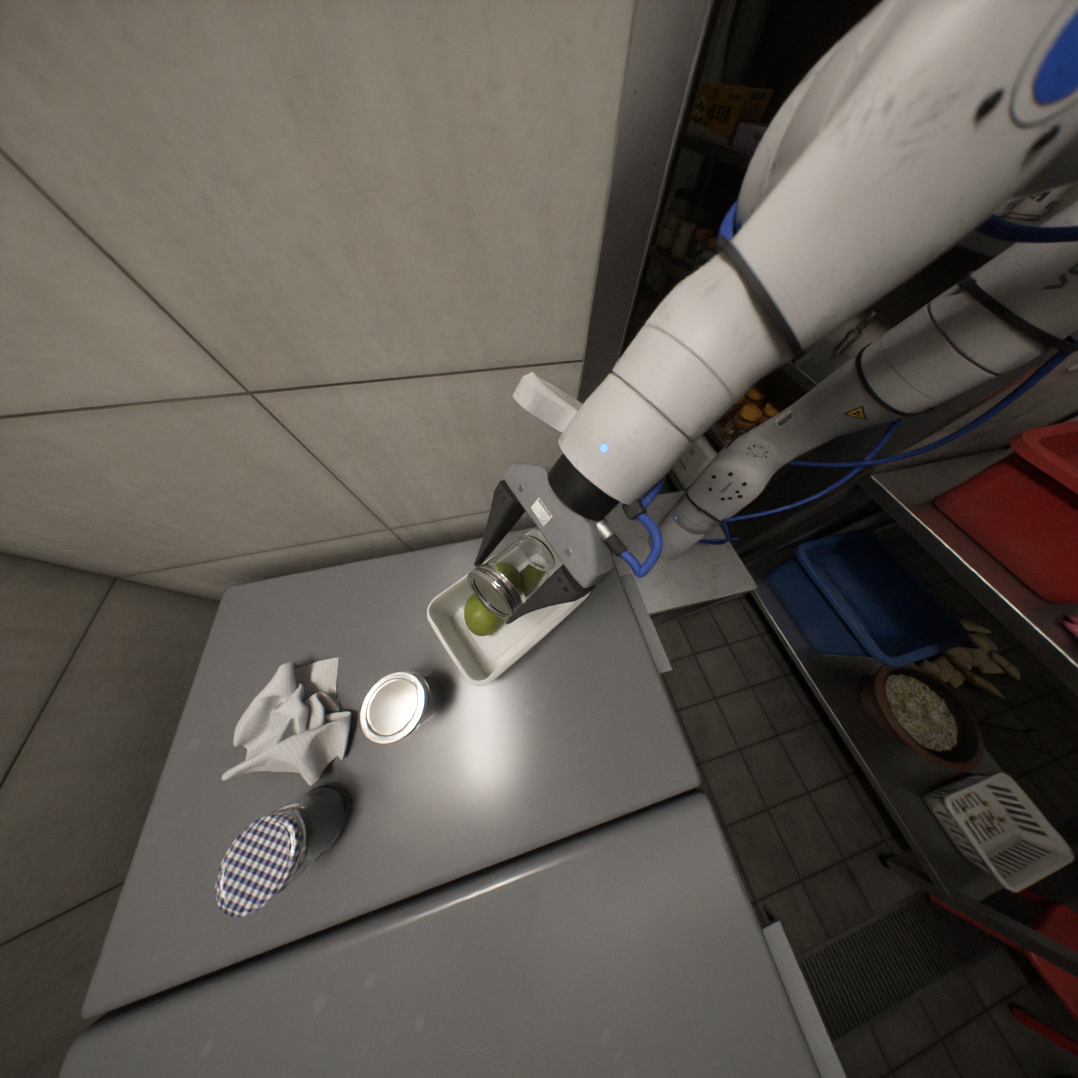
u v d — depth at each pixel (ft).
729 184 3.944
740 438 1.425
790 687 4.107
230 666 1.276
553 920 0.937
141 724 1.282
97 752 1.142
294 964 0.873
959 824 2.715
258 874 0.778
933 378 0.780
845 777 3.599
